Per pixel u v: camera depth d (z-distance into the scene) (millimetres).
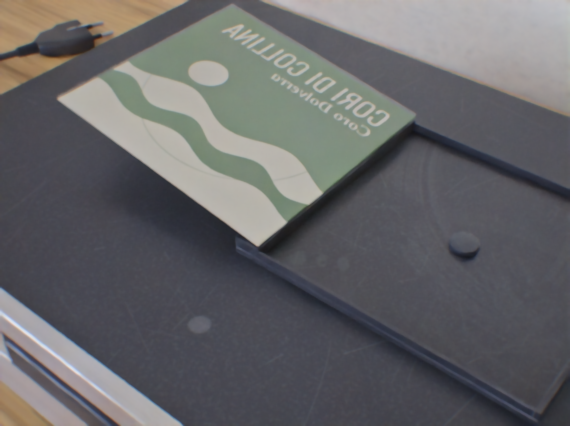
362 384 295
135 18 668
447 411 286
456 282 330
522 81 579
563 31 539
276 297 328
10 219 364
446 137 401
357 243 348
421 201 370
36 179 386
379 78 456
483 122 423
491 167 389
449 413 285
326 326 316
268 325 316
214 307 324
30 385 345
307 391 293
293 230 354
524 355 302
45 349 307
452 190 376
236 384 295
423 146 402
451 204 368
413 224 357
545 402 280
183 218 365
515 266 337
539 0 538
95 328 315
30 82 452
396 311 318
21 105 435
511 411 286
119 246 351
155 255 346
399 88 448
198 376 298
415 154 397
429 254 343
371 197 372
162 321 318
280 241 349
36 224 361
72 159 398
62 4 687
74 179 386
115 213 367
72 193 378
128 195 377
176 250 349
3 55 603
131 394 290
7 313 320
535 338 308
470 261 340
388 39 638
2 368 360
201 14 515
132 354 305
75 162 396
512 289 327
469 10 577
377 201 369
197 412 286
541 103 579
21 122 422
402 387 294
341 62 470
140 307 324
